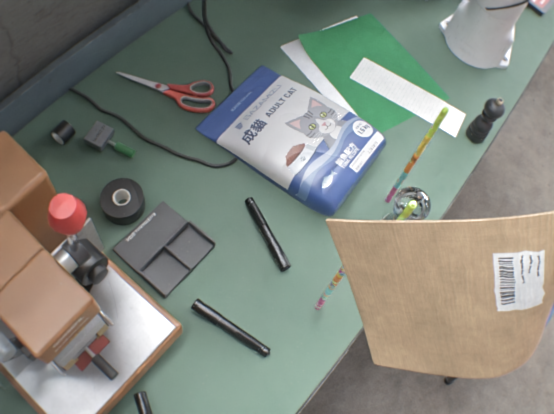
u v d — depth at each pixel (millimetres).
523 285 487
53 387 666
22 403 699
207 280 827
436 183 964
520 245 467
